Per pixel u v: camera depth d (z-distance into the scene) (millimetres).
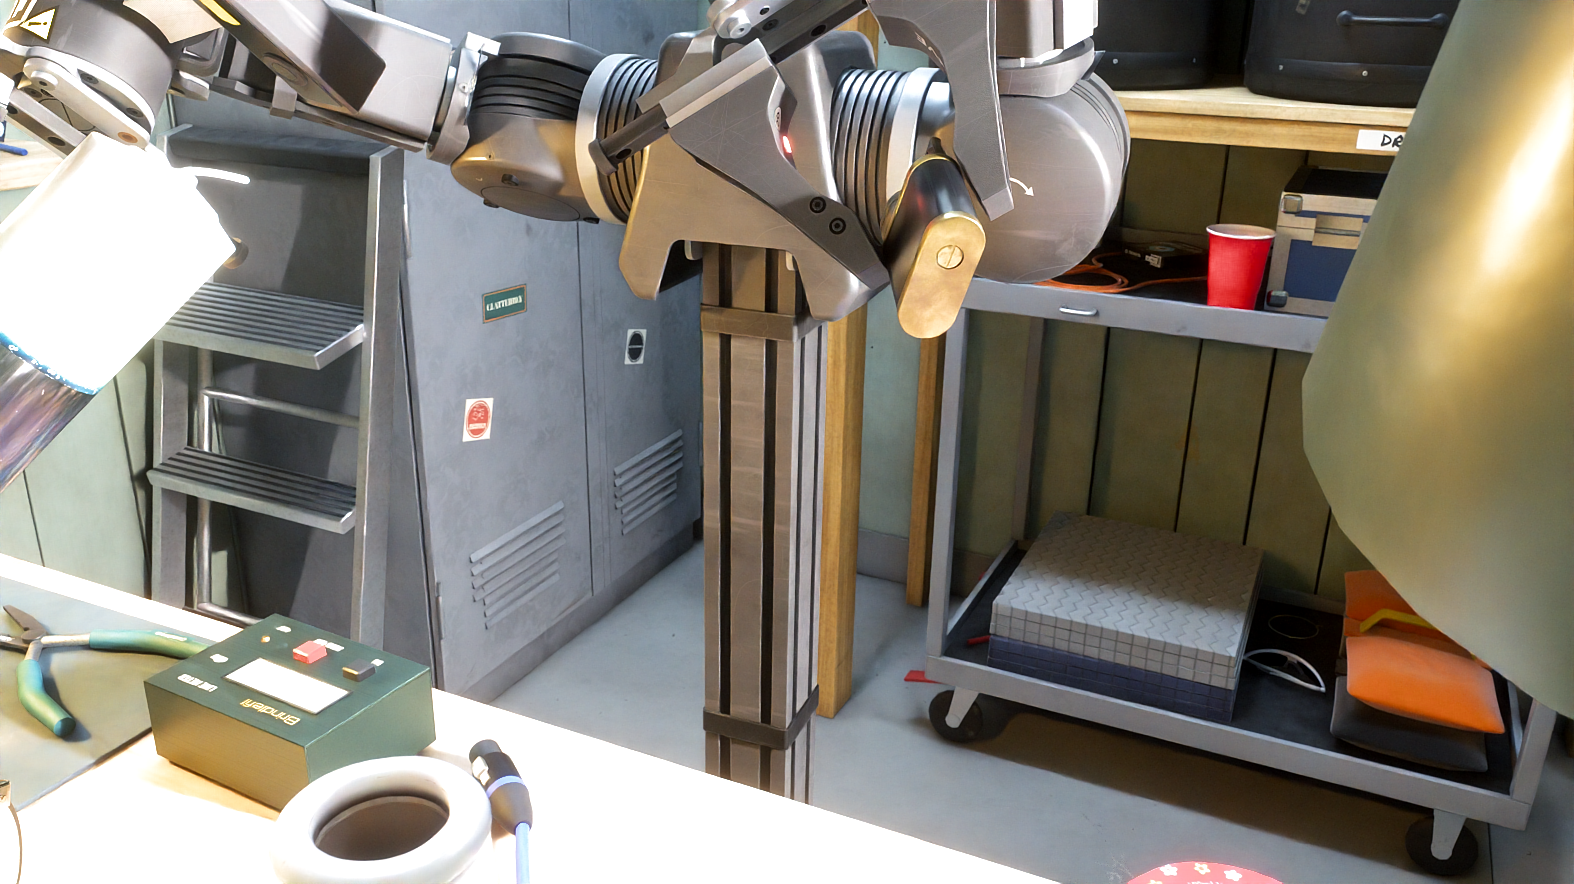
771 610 821
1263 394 2318
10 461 416
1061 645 2064
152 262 410
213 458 2013
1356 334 163
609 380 2445
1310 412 179
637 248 733
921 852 562
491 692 2296
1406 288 151
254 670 609
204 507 2079
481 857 189
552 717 2256
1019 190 648
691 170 704
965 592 2714
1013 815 2016
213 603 2224
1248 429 2350
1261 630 2268
